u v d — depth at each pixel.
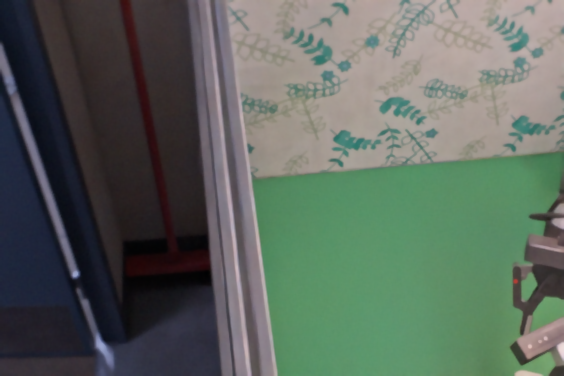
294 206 1.574
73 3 1.953
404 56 1.455
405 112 1.552
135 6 1.984
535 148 1.688
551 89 1.576
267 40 1.379
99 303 2.310
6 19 1.622
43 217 1.971
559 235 1.172
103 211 2.277
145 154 2.332
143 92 2.019
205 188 0.491
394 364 1.387
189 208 2.519
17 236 2.013
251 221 0.478
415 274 1.499
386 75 1.479
